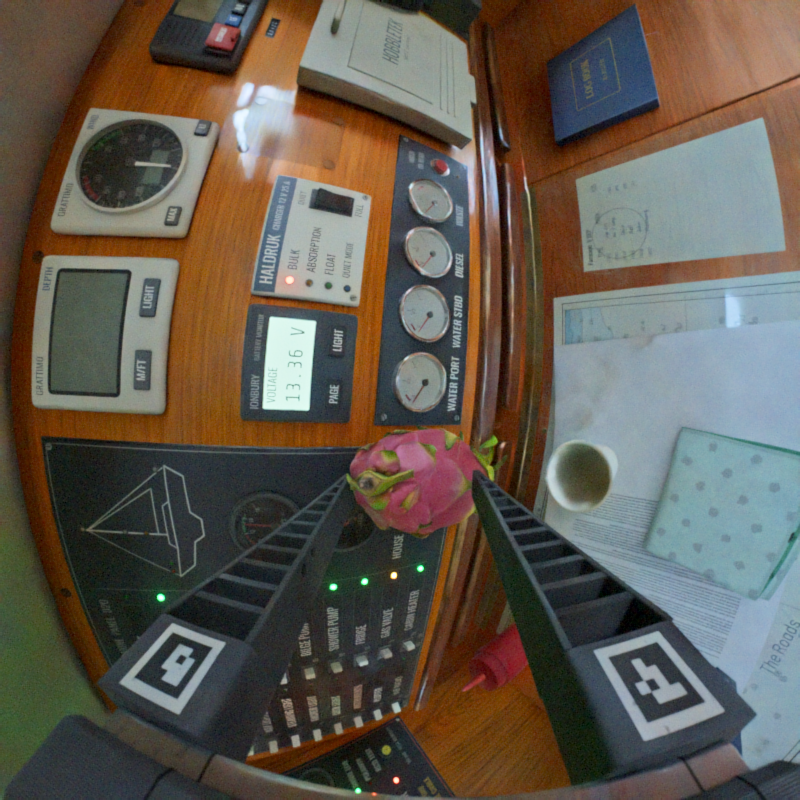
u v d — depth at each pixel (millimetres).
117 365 128
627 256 251
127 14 80
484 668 213
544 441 369
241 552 181
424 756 219
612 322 280
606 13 172
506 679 201
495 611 399
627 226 244
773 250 118
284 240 173
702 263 177
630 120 203
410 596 257
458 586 278
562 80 252
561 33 237
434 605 279
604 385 291
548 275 358
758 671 95
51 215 97
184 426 162
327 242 186
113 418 137
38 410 109
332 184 187
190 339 159
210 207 150
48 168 89
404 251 213
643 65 158
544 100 300
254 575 76
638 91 174
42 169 88
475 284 256
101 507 131
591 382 307
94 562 127
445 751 227
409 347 227
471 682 203
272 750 187
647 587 208
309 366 188
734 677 108
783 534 108
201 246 153
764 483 128
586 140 262
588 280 304
